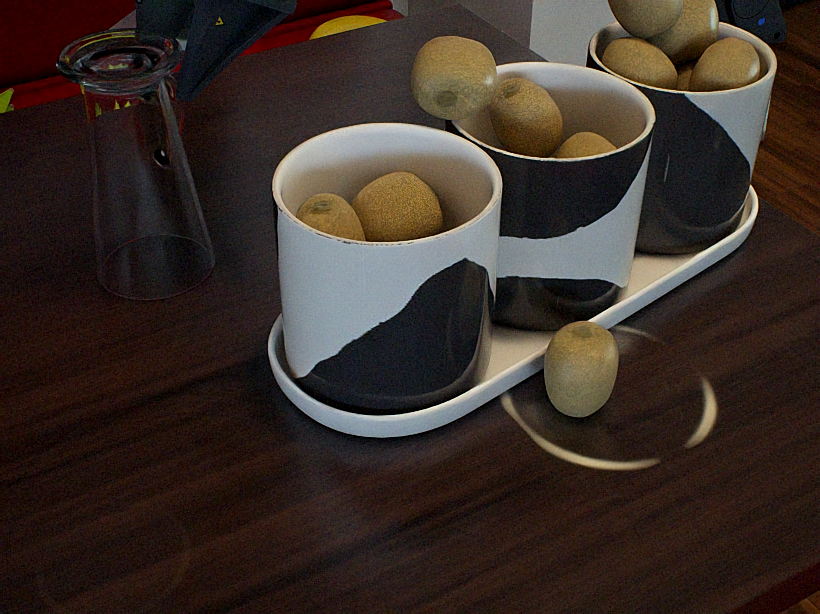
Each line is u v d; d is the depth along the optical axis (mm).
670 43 684
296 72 924
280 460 568
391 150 605
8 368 625
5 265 704
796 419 592
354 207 595
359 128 595
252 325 656
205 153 817
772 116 3035
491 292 570
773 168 2814
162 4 654
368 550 521
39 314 664
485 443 578
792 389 611
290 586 505
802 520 536
